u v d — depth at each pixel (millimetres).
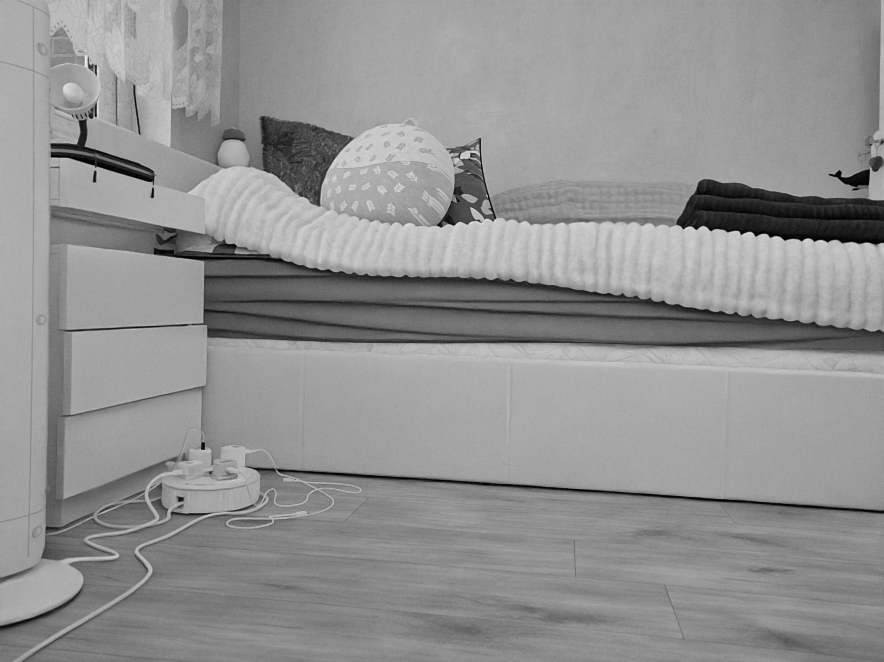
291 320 1934
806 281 1703
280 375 1892
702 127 2712
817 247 1743
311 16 2926
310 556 1293
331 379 1870
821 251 1728
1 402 1025
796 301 1707
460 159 2410
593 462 1777
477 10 2826
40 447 1080
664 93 2729
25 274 1044
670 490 1751
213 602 1092
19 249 1035
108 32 2046
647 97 2739
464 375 1819
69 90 1773
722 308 1743
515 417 1803
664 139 2733
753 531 1519
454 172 2381
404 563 1270
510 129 2818
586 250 1793
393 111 2886
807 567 1319
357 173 2208
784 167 2673
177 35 2513
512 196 2465
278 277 1939
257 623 1026
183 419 1799
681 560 1330
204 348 1867
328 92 2923
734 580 1242
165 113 2485
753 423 1718
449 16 2843
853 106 2634
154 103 2490
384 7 2881
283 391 1892
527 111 2807
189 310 1810
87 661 914
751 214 1810
